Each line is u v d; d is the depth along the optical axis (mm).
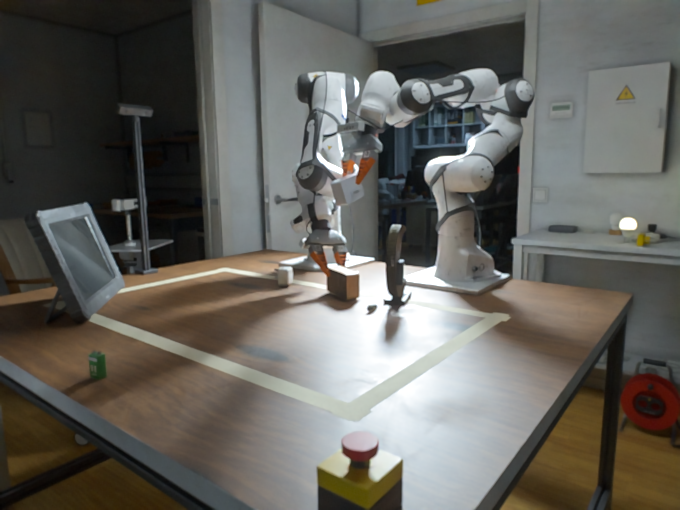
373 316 1239
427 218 5020
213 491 579
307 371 901
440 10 2935
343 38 2956
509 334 1089
